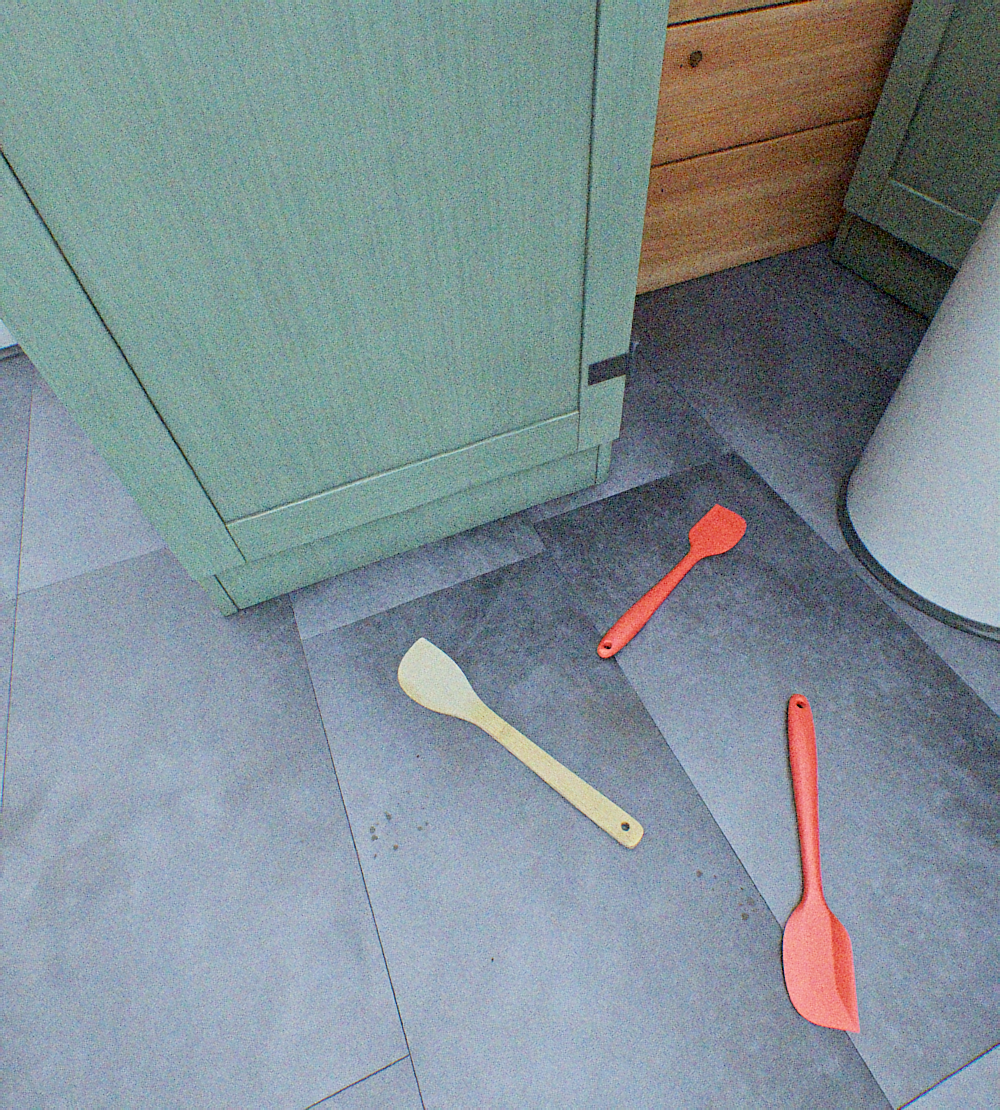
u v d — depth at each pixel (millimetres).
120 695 676
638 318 1070
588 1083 462
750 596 715
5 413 993
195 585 763
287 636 712
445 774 607
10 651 718
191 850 575
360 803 594
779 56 908
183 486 566
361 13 385
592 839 564
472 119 451
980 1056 461
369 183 454
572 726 630
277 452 585
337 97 410
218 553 637
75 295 427
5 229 388
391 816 585
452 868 555
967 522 601
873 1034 471
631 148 507
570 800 579
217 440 552
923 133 918
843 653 665
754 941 511
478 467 696
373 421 603
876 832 557
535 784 597
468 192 486
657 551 761
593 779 597
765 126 977
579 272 576
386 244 490
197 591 758
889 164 971
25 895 559
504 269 544
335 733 638
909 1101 447
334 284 496
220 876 561
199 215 427
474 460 686
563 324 610
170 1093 470
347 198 455
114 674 693
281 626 721
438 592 739
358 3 381
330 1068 474
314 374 544
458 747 623
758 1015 481
